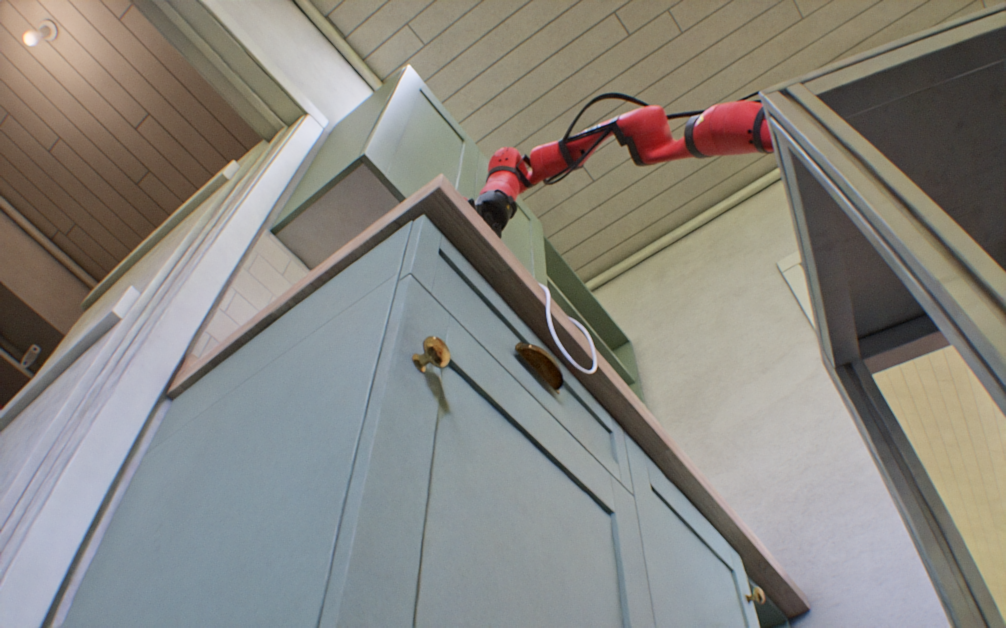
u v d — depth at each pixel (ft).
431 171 5.630
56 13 7.613
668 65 8.209
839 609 4.744
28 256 9.333
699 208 9.439
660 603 2.786
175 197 9.323
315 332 2.638
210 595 1.729
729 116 3.518
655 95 8.453
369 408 1.891
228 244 4.466
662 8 7.776
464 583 1.796
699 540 3.806
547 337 3.205
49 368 4.390
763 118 3.421
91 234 9.677
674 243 9.623
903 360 2.592
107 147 8.812
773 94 2.051
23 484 2.956
